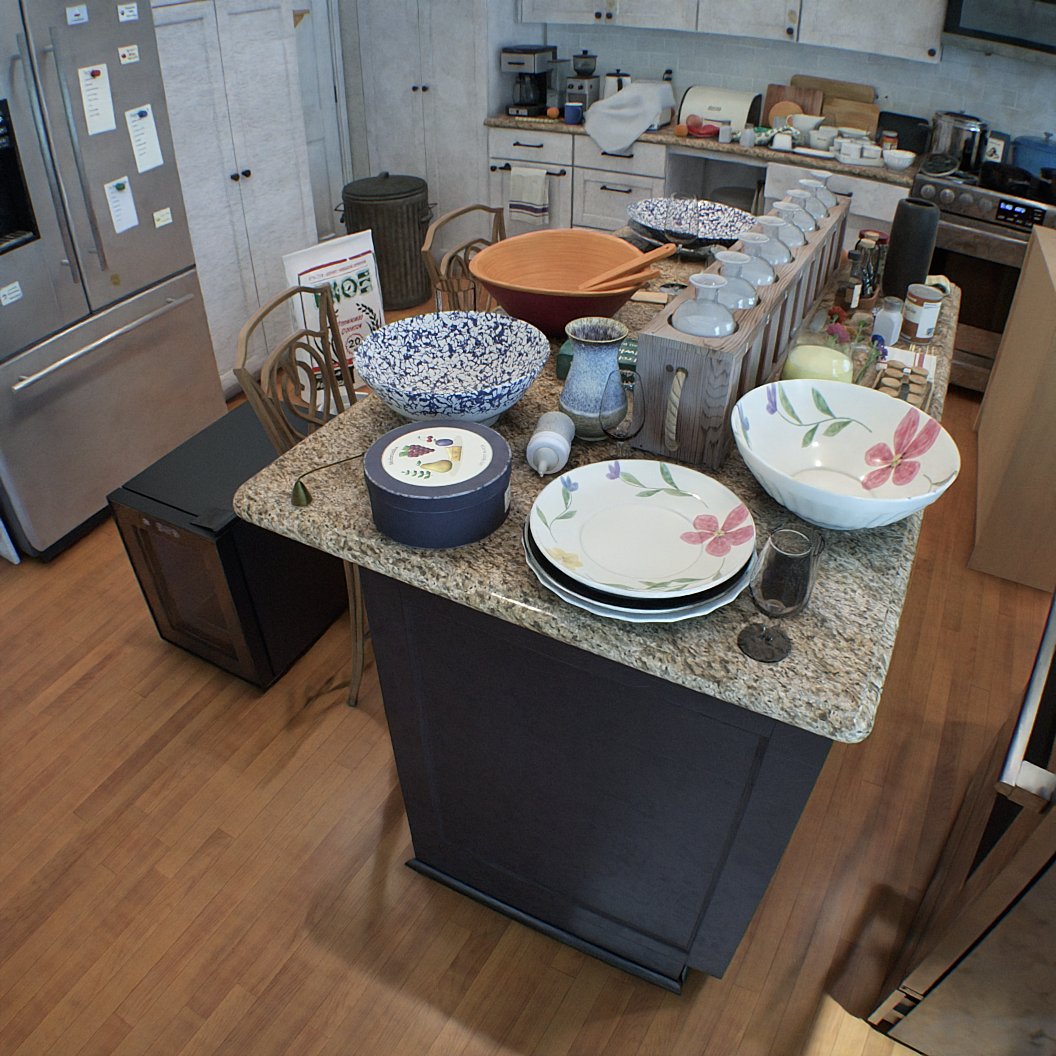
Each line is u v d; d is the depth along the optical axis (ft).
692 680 2.998
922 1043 4.196
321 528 3.681
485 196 12.955
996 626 7.289
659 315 3.918
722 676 2.968
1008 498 7.333
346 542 3.609
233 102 8.749
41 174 6.428
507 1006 4.723
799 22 9.856
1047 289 7.143
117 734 6.386
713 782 3.475
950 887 4.255
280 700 6.721
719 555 3.310
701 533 3.456
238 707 6.652
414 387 4.490
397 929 5.141
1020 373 7.809
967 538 8.369
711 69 11.698
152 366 8.454
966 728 6.346
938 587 7.748
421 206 12.402
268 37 8.805
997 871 3.256
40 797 5.847
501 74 11.961
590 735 3.704
